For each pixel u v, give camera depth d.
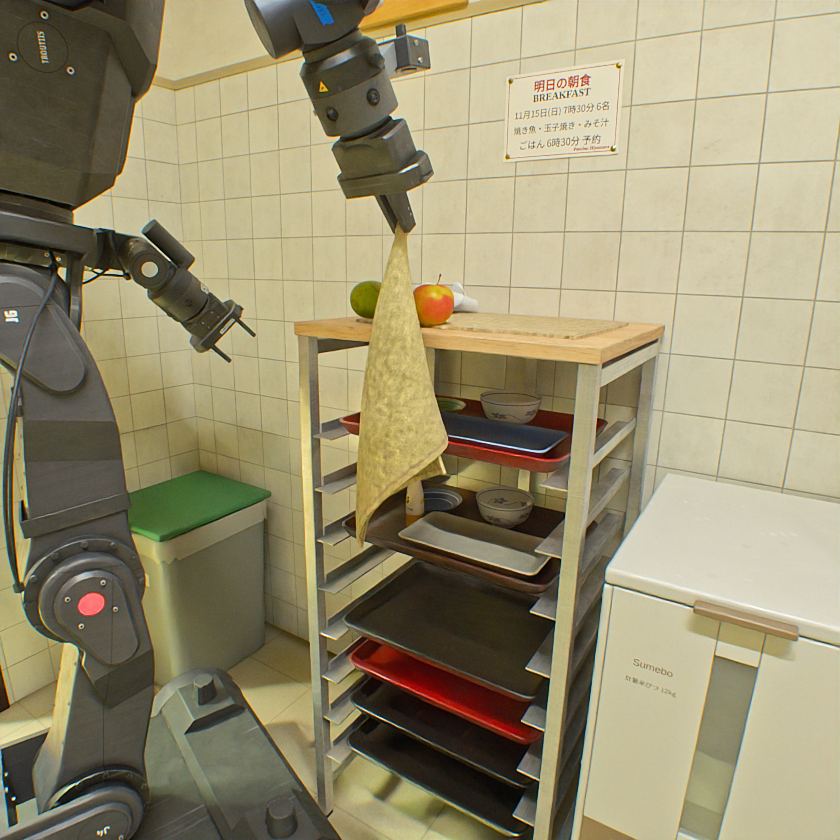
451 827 1.068
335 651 1.569
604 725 0.699
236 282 1.486
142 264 0.945
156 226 0.974
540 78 0.982
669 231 0.926
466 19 1.030
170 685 1.163
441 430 0.721
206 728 1.052
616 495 1.062
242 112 1.361
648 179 0.926
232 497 1.451
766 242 0.856
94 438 0.680
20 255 0.858
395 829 1.062
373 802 1.119
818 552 0.695
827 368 0.846
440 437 0.715
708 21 0.834
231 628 1.471
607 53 0.918
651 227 0.939
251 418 1.559
